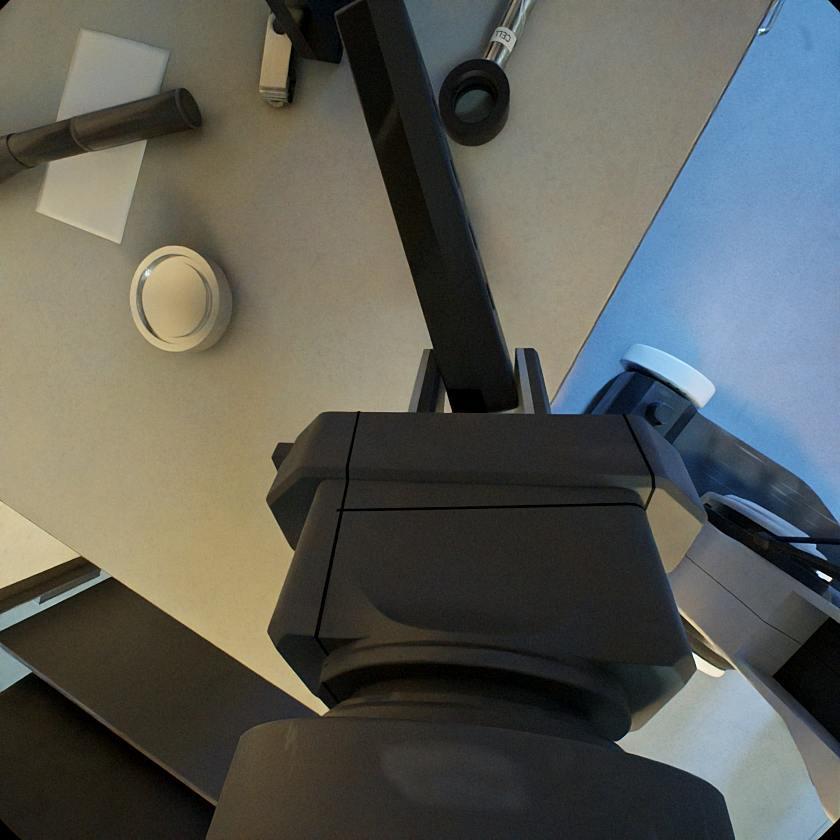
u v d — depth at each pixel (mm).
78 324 301
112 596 769
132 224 286
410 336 256
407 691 72
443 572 89
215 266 262
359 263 258
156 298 264
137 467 301
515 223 239
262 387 277
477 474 106
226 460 287
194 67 268
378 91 155
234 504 288
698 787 57
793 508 870
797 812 1072
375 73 154
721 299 1014
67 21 283
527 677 70
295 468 114
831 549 863
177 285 260
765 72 959
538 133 233
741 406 1024
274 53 247
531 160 235
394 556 93
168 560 302
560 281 237
